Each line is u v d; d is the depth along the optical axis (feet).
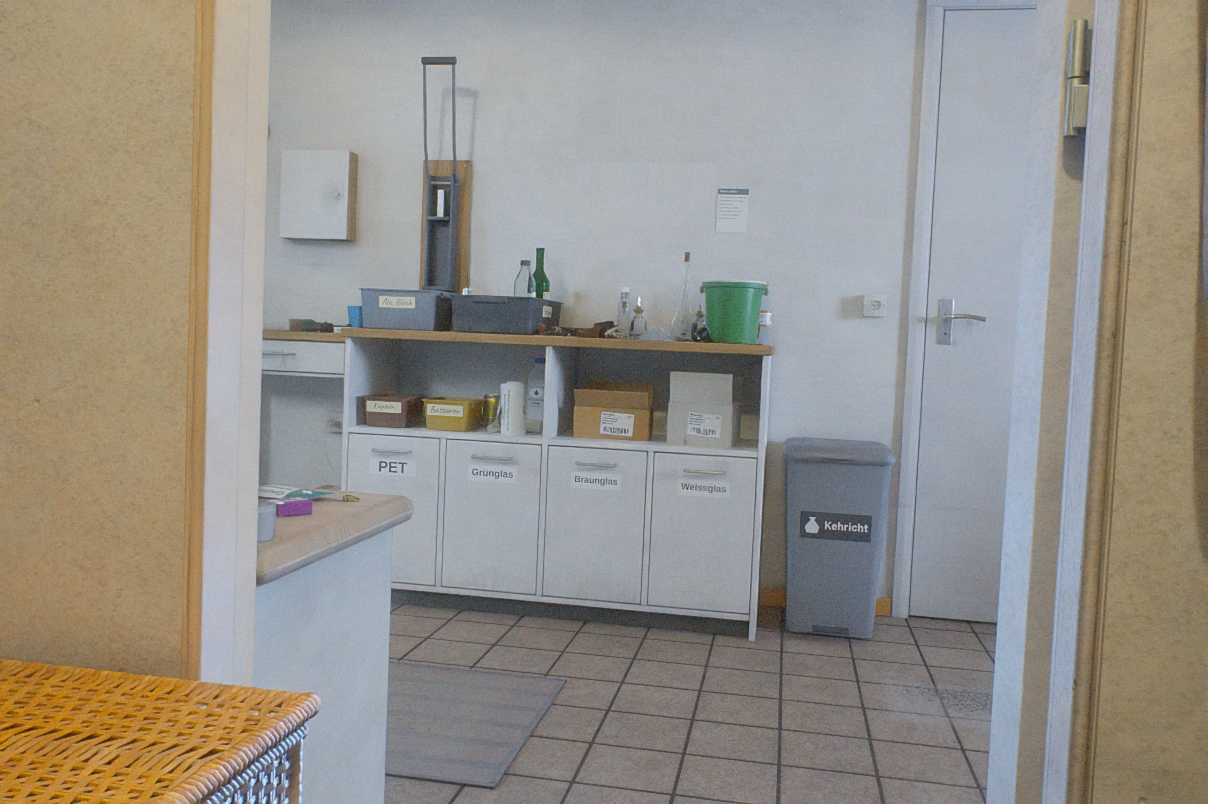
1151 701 2.319
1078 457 2.403
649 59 11.417
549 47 11.623
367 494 4.347
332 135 12.157
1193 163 2.256
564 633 9.985
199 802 2.097
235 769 2.225
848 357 11.150
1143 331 2.289
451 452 10.496
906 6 10.884
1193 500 2.285
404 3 11.921
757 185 11.254
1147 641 2.315
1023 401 2.847
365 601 4.083
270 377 12.438
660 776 6.777
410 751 6.967
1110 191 2.288
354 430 10.688
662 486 10.102
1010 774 2.839
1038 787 2.811
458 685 8.322
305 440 12.387
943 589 11.073
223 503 2.837
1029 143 2.870
